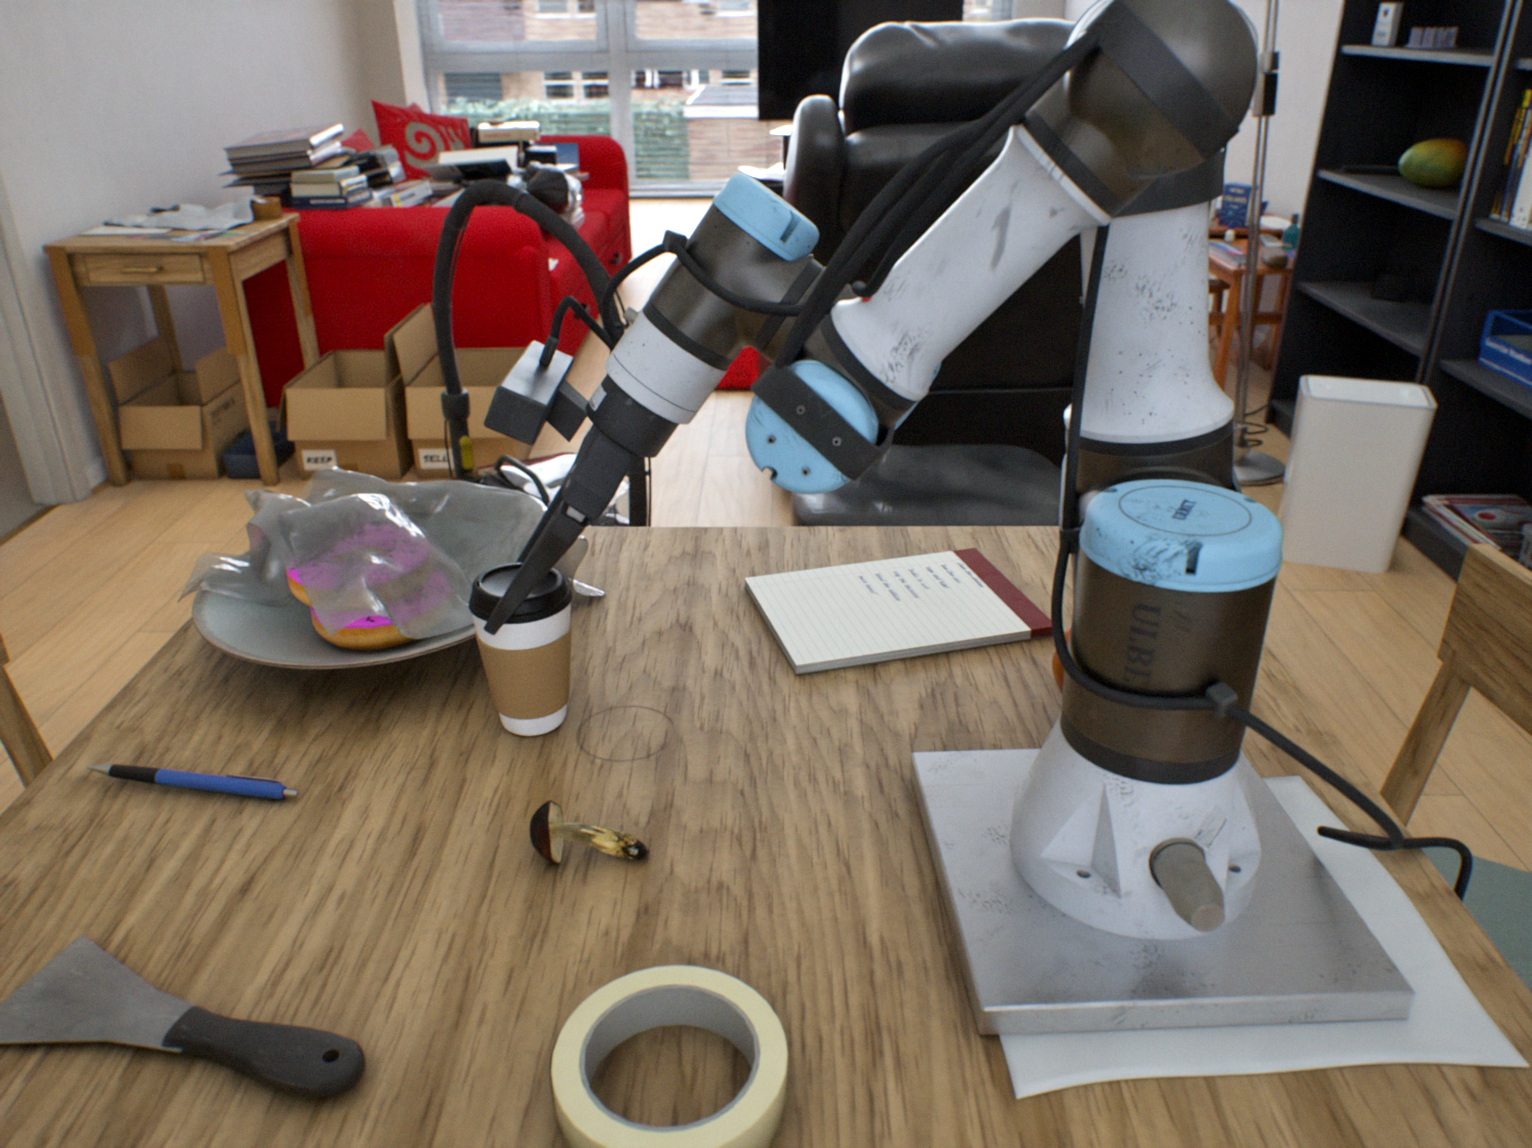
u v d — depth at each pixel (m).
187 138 3.713
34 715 2.181
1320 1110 0.513
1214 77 0.465
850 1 6.724
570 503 0.662
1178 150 0.481
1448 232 3.067
